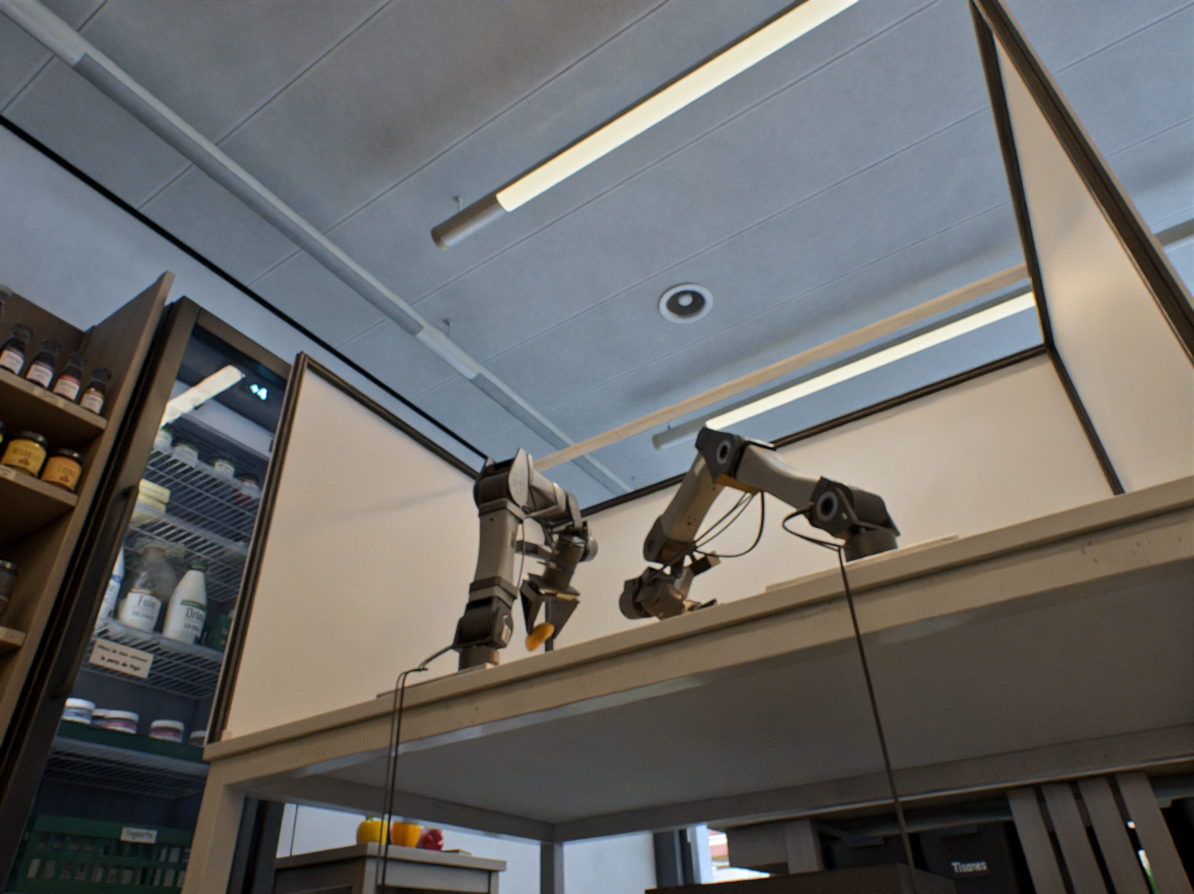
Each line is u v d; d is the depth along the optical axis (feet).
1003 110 4.273
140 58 6.942
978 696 3.776
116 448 5.885
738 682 3.442
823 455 6.653
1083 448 5.535
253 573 4.740
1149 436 3.809
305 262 8.947
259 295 9.337
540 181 7.494
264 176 7.990
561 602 5.399
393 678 5.528
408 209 8.399
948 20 6.957
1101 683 3.681
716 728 4.065
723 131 7.779
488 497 4.540
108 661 5.180
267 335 9.372
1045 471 5.605
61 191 7.695
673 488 7.370
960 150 8.073
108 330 6.958
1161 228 9.051
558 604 5.420
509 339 10.150
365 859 6.322
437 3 6.659
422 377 10.707
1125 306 3.313
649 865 12.584
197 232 8.536
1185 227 8.430
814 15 6.298
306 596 5.107
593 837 6.020
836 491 3.146
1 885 4.295
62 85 7.116
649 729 4.027
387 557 5.871
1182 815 4.989
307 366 5.774
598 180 8.194
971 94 7.559
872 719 4.044
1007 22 3.434
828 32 7.002
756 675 3.372
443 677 3.543
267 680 4.659
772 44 6.480
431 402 11.170
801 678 3.432
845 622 2.648
